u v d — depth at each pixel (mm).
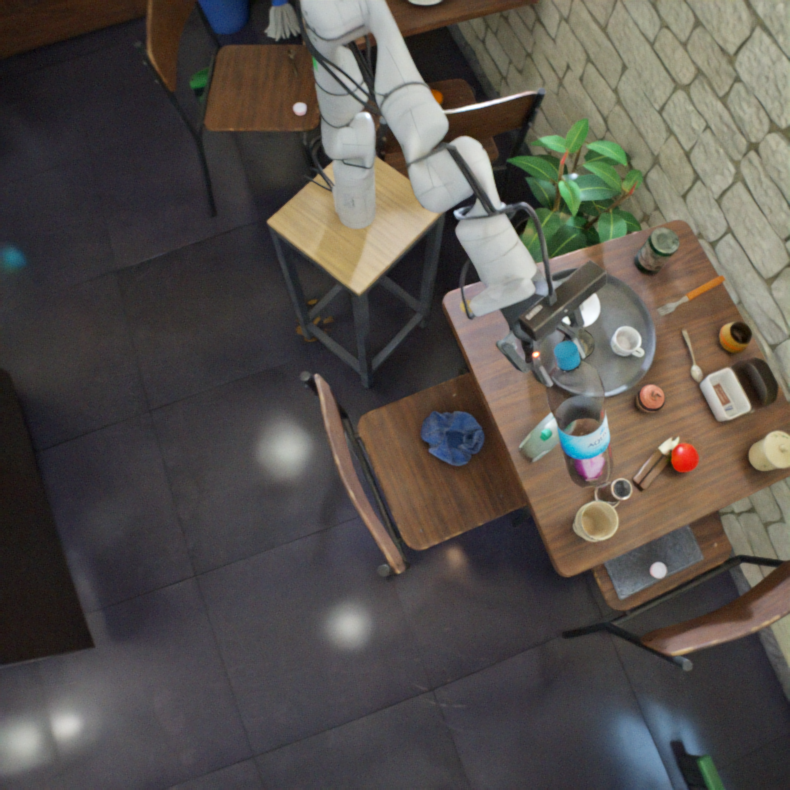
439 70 2618
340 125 1113
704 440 1369
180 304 2259
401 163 1920
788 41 1120
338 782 1801
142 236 2342
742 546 1884
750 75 1237
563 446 1028
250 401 2154
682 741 1848
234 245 2335
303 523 2036
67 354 2192
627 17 1537
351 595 1971
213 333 2227
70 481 2056
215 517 2034
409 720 1860
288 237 1503
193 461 2088
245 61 2042
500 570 2003
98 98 2548
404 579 1989
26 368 2173
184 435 2114
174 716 1845
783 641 1828
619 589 1548
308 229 1510
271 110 1977
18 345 2199
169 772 1794
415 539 1583
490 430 1671
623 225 1650
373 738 1842
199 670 1889
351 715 1861
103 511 2029
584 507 1211
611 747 1842
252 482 2072
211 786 1786
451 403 1691
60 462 2074
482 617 1958
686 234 1530
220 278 2293
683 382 1410
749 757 1834
